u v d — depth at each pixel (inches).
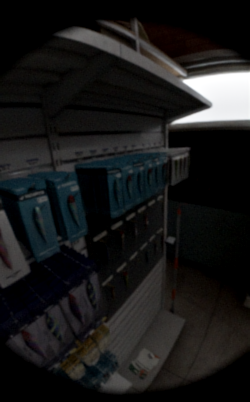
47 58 9.79
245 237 72.31
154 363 46.95
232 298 73.45
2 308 13.37
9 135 15.66
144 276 45.87
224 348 53.08
